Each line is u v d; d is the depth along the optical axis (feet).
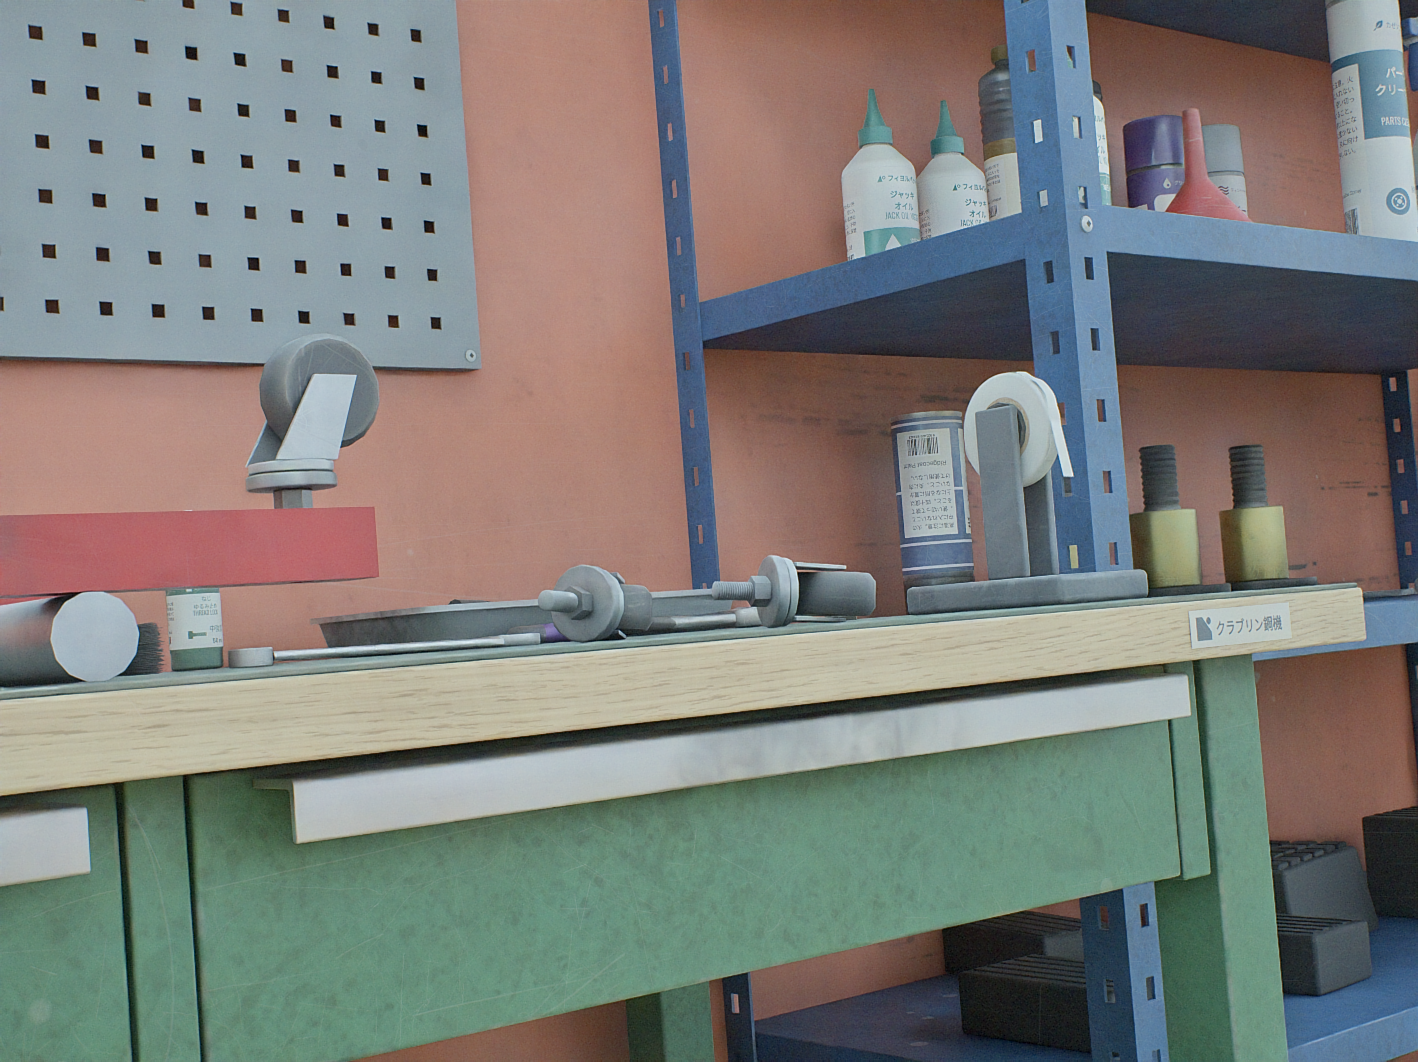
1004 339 5.947
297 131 4.822
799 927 3.009
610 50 5.528
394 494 4.973
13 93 4.382
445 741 2.455
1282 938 5.377
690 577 5.554
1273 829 7.168
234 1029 2.421
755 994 5.578
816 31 6.042
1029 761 3.365
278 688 2.317
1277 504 7.348
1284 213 7.532
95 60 4.509
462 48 5.215
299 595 4.784
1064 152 4.473
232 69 4.725
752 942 2.949
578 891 2.759
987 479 4.023
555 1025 5.146
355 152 4.920
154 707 2.219
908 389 6.166
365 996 2.537
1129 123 6.513
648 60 5.612
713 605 4.676
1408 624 5.224
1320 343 6.658
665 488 5.524
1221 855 3.677
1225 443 7.177
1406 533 7.791
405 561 4.977
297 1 4.851
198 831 2.414
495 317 5.210
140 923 2.357
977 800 3.277
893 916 3.135
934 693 3.236
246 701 2.290
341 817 2.413
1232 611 3.486
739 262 5.767
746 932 2.943
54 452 4.430
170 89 4.620
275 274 4.752
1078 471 4.454
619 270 5.484
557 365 5.324
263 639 4.714
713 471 5.639
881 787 3.142
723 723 2.920
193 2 4.736
